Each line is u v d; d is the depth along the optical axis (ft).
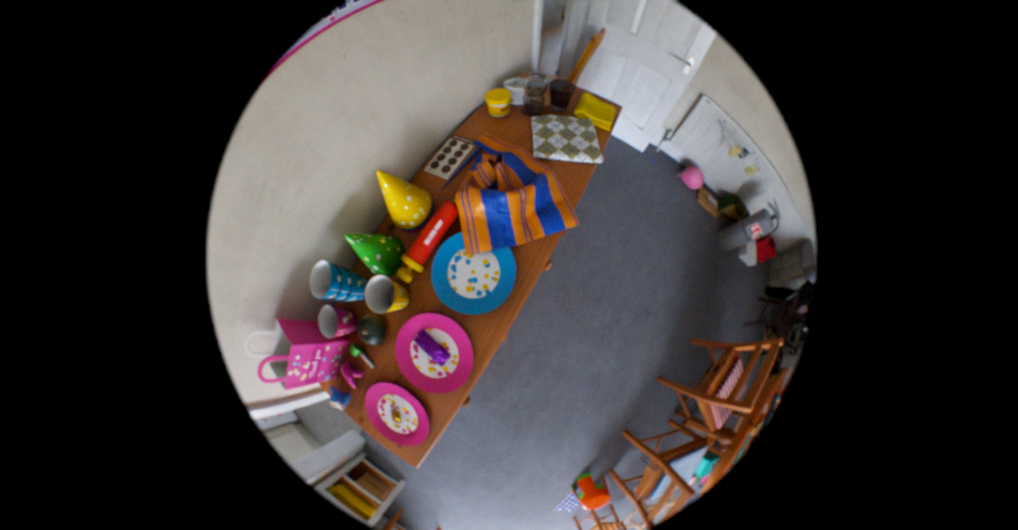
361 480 2.150
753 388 1.219
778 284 3.973
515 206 1.463
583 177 1.700
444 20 0.840
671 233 4.503
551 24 8.017
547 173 1.623
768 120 1.539
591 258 4.357
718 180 4.288
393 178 1.171
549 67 6.320
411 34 0.765
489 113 1.886
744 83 1.439
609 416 3.483
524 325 4.037
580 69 2.783
